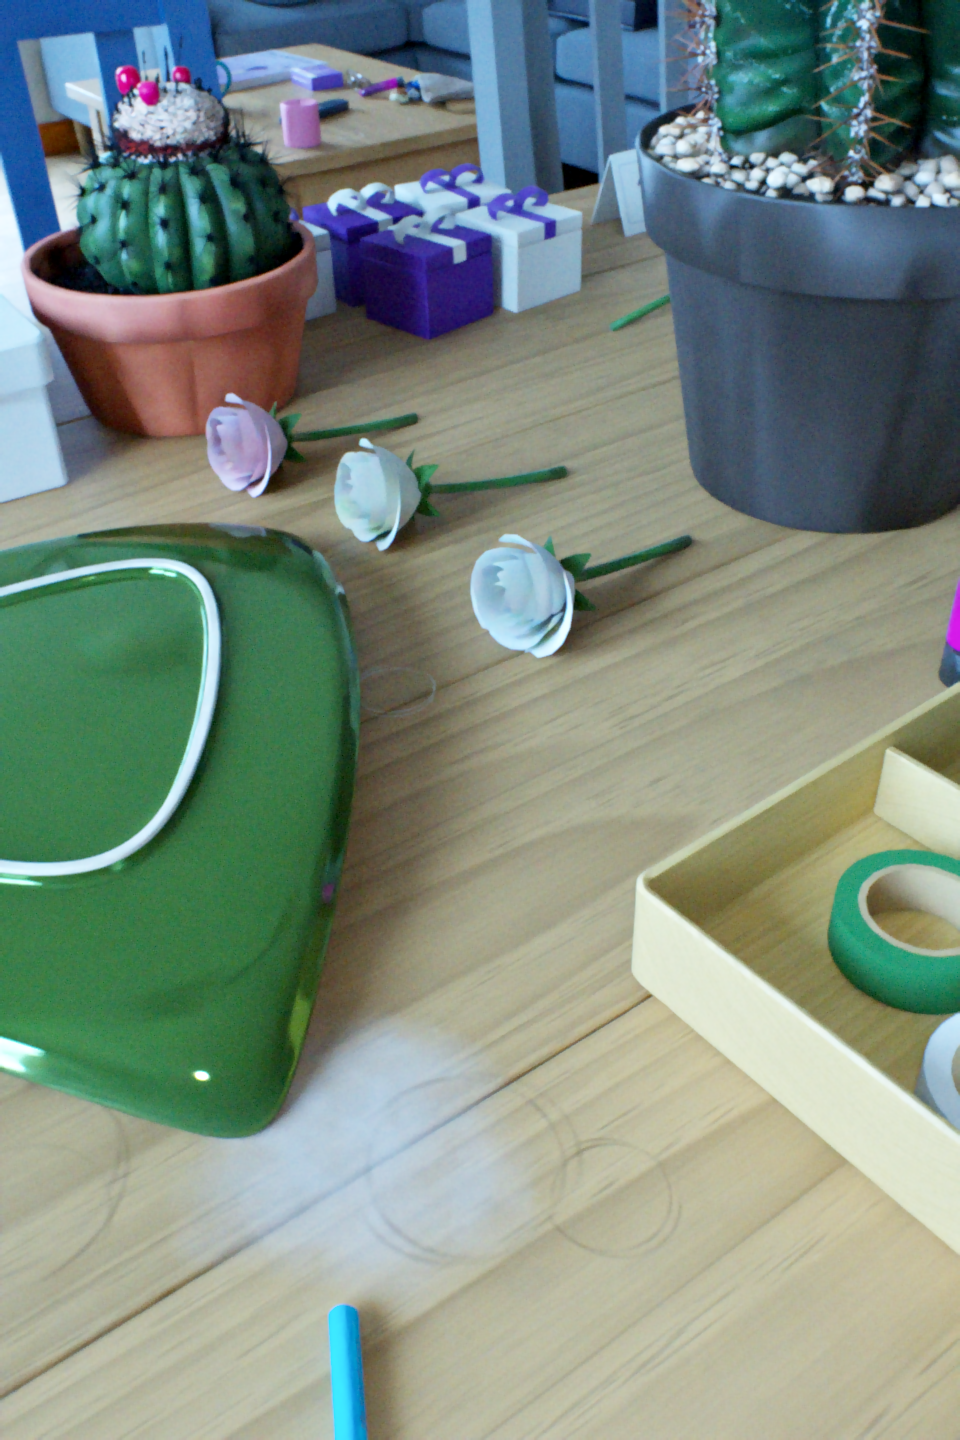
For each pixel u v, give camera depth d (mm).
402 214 762
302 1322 282
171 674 421
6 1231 301
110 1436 264
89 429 647
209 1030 320
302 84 2770
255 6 3486
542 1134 317
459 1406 267
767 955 357
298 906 346
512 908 378
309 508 575
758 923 366
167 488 594
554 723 447
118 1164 314
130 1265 293
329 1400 268
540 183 1265
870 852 388
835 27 436
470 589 518
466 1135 318
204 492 590
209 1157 315
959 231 440
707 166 485
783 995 304
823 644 480
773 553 533
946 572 517
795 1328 277
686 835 400
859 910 347
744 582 516
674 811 409
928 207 434
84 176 3846
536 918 374
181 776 375
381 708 457
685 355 540
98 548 490
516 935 369
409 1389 270
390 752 437
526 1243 295
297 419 587
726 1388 268
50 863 347
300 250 653
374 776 427
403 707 457
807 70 464
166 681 418
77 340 606
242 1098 317
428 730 446
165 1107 313
